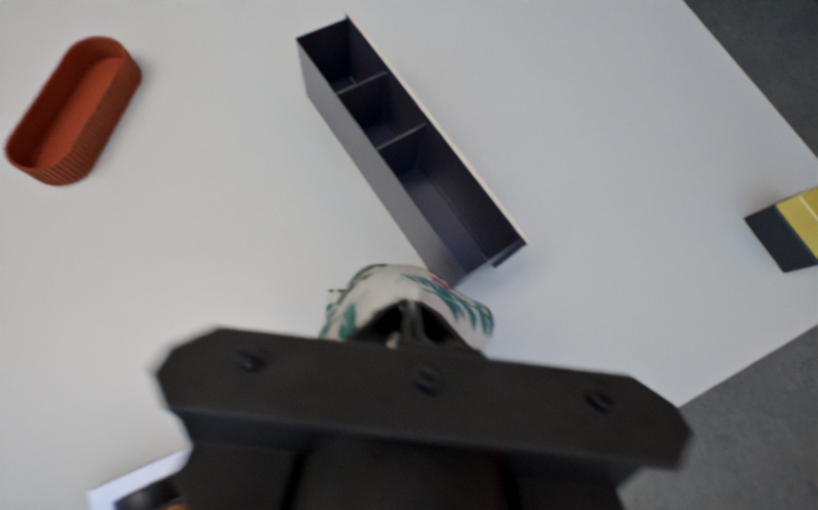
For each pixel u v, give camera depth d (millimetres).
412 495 72
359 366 77
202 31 396
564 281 344
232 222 330
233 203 336
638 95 430
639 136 410
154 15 396
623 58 447
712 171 404
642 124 416
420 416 69
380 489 73
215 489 83
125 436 269
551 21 455
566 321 331
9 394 270
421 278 202
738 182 403
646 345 332
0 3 381
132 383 280
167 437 271
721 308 351
